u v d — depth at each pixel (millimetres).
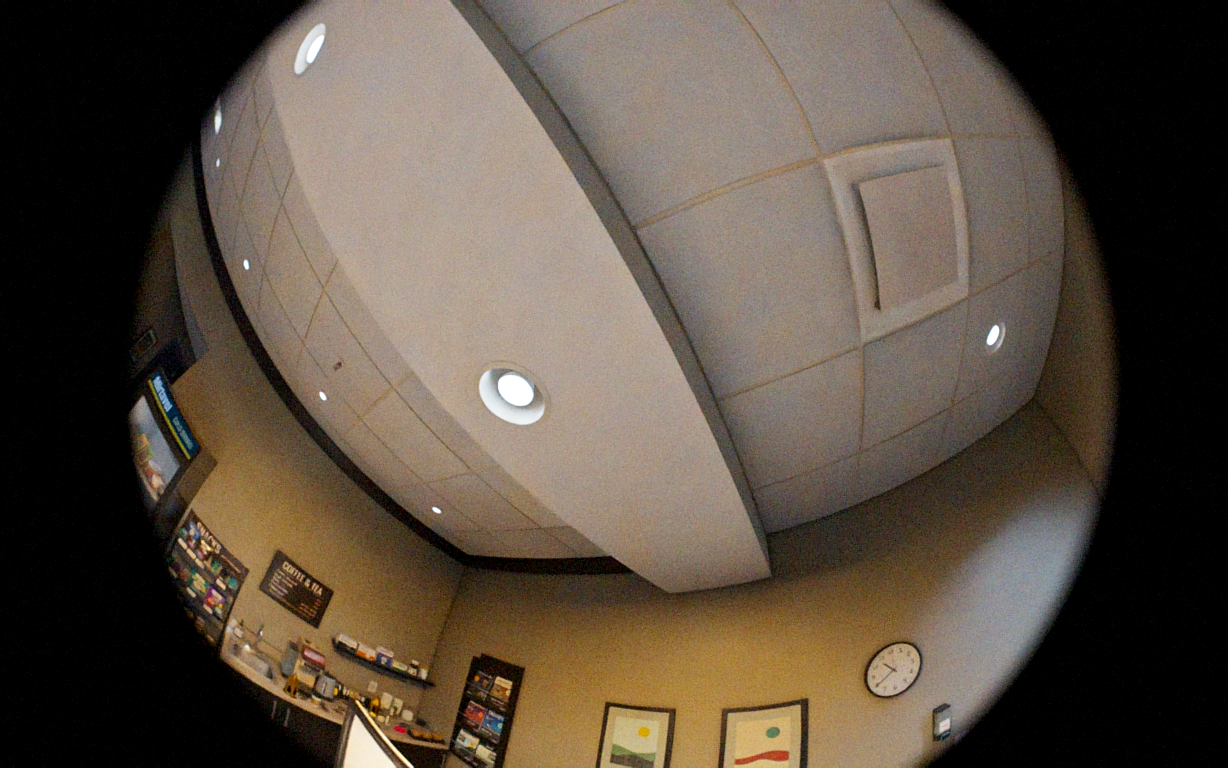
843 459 1106
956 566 633
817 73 363
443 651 1580
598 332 570
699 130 534
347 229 457
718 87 456
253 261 757
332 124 286
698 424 677
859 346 801
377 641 1199
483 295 545
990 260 467
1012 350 605
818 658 783
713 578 1306
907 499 1117
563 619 1626
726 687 882
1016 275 428
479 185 418
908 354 773
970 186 364
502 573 2200
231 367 884
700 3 296
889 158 453
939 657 354
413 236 475
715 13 312
